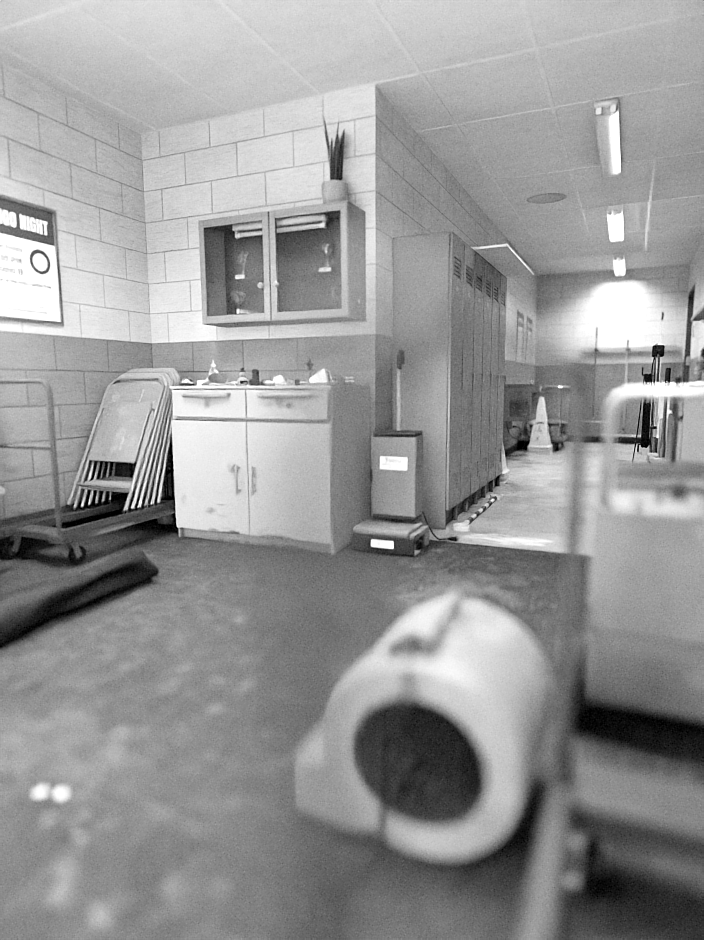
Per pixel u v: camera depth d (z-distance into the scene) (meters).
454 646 1.204
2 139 3.255
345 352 0.167
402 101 3.694
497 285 4.973
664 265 8.904
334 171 3.481
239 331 4.039
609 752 1.555
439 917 1.077
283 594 0.159
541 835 1.010
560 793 1.113
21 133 3.352
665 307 9.025
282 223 3.621
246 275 3.802
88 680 1.952
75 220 3.702
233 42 3.047
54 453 3.024
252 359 4.027
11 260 3.329
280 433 0.163
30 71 3.317
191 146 4.005
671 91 3.586
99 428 3.789
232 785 1.436
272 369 3.976
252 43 3.057
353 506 0.162
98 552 3.451
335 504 0.158
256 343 3.999
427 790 1.168
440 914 1.083
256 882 1.155
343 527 0.159
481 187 5.320
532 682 1.275
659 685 1.511
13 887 1.147
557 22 2.894
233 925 1.064
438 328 0.229
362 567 3.140
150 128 4.061
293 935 0.172
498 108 3.795
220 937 1.041
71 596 2.490
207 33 2.968
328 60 3.222
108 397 3.870
